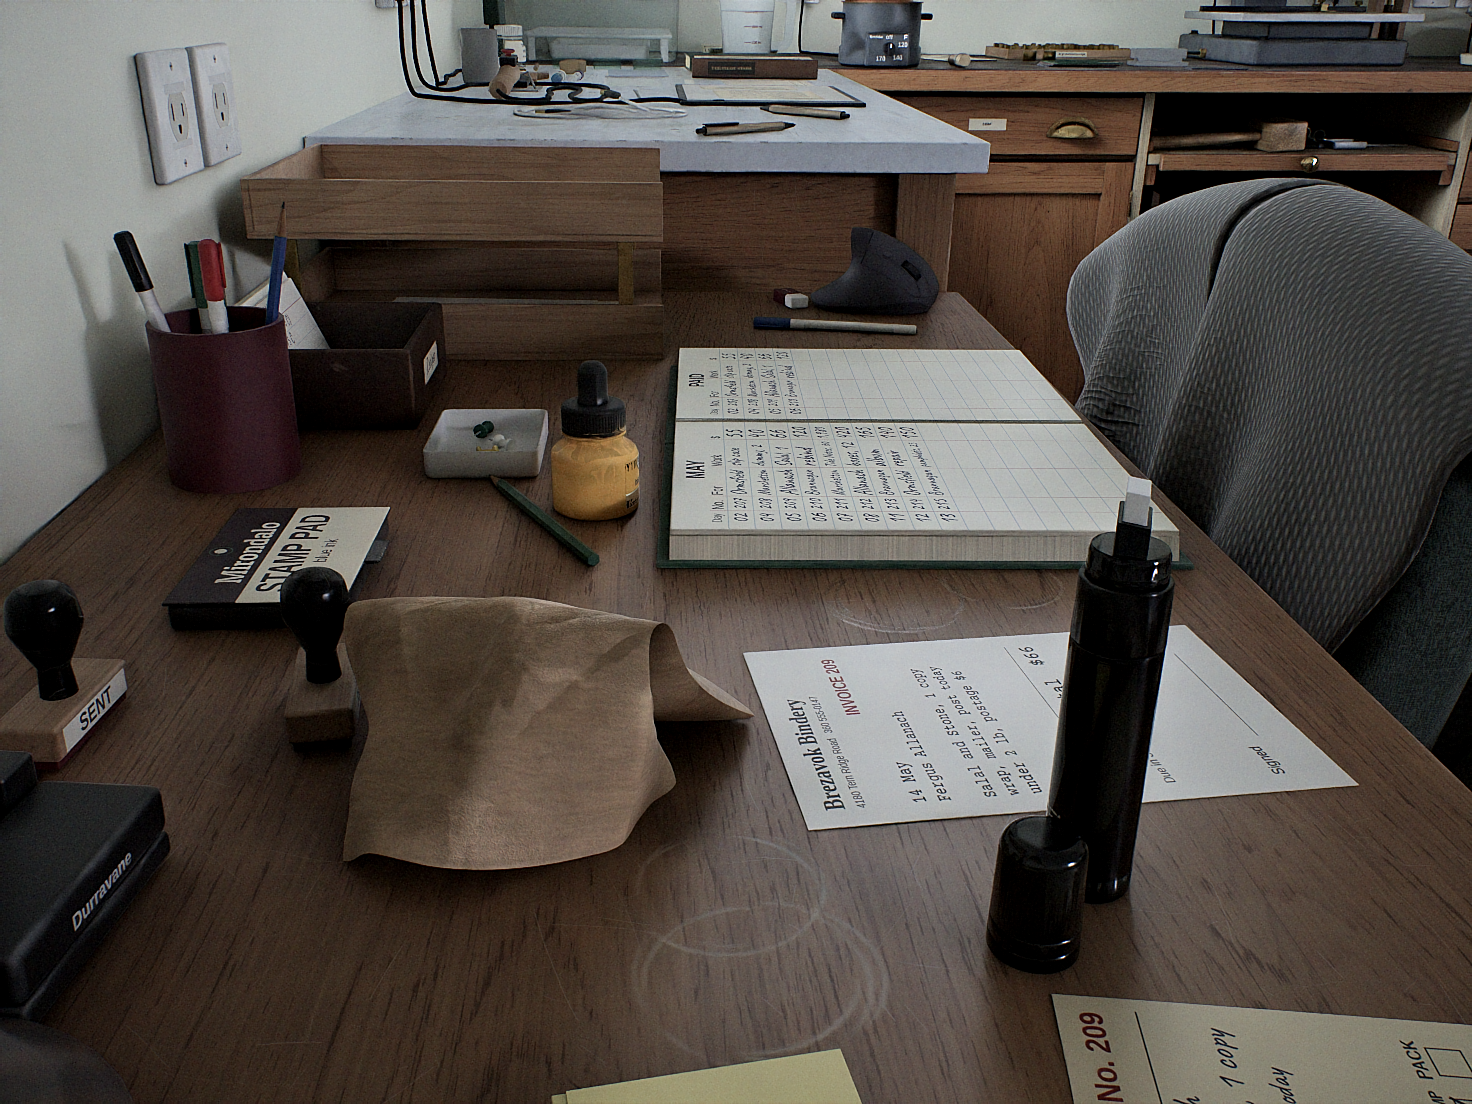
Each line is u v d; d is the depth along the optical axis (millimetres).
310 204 1017
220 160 1021
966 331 1187
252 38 1138
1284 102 3251
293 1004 394
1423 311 658
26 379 721
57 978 388
